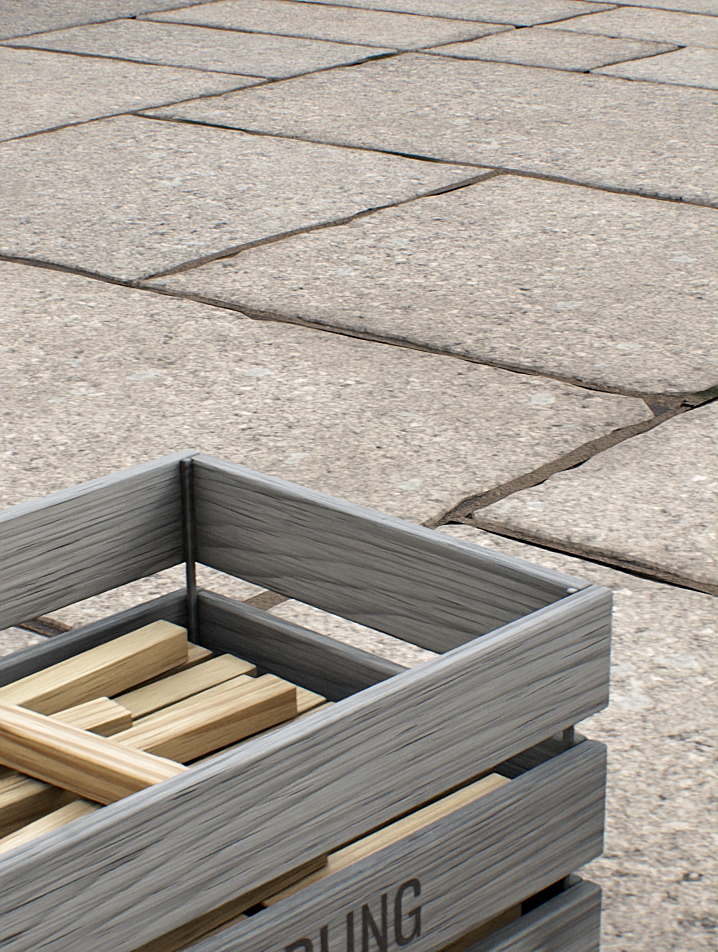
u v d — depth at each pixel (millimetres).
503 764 938
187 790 731
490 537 1476
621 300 2015
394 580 956
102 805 860
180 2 3833
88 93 3019
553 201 2387
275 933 780
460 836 847
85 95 3005
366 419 1705
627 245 2205
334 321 1961
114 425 1698
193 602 1052
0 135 2756
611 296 2028
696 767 1167
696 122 2793
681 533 1478
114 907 718
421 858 832
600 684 891
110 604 1375
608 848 1088
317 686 1009
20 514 968
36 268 2143
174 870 735
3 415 1723
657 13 3674
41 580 985
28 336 1926
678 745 1191
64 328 1947
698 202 2389
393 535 950
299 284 2077
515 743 858
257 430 1683
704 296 2027
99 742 865
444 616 940
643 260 2149
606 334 1914
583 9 3717
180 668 1018
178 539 1041
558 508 1524
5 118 2861
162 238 2246
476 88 3020
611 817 1118
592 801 907
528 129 2753
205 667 1015
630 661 1292
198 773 739
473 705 833
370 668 981
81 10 3765
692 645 1312
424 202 2386
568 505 1529
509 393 1763
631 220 2304
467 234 2251
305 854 782
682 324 1942
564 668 870
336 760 783
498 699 844
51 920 699
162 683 999
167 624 1018
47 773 869
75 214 2350
